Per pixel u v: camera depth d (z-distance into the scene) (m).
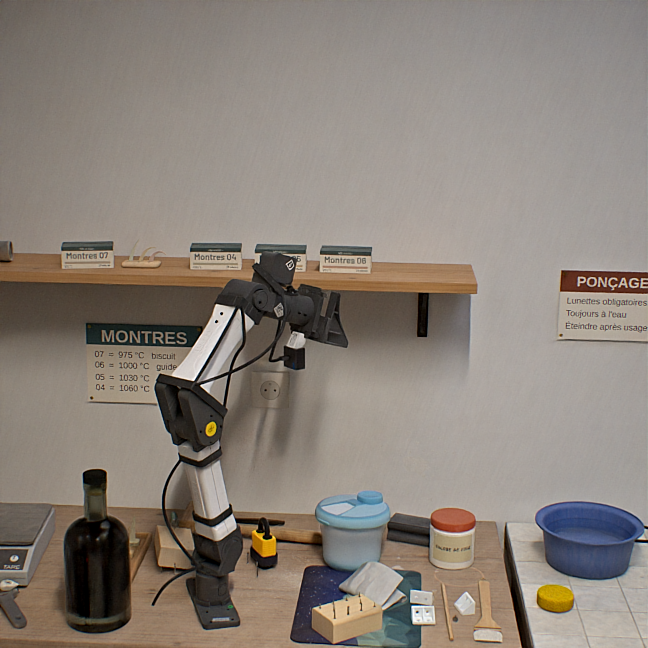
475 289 2.385
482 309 2.600
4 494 2.777
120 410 2.710
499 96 2.493
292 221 2.584
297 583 2.392
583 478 2.674
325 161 2.549
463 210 2.553
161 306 2.647
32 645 2.164
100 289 2.647
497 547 2.570
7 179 2.604
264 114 2.534
